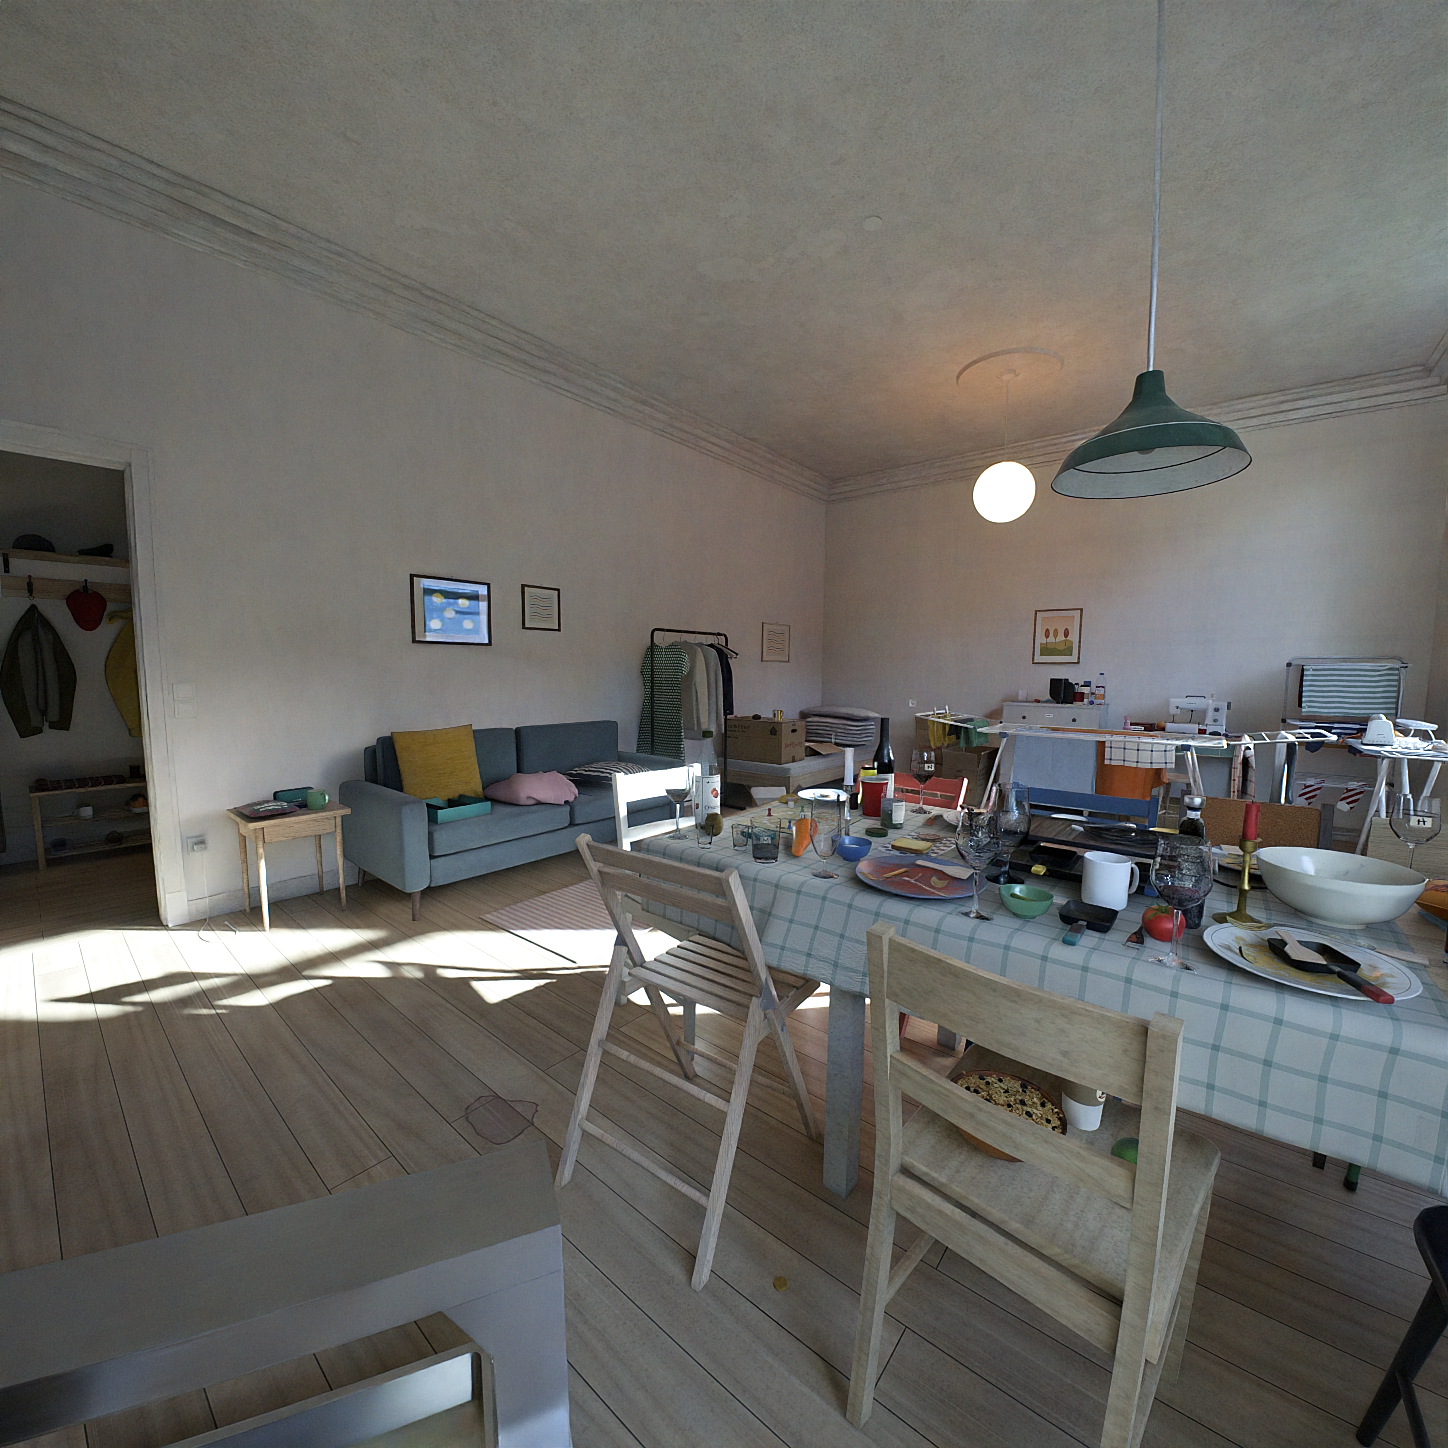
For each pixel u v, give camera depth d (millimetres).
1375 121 2114
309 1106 1631
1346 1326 1057
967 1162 920
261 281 2838
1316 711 3984
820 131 2288
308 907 3018
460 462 3673
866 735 6452
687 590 5292
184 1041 1897
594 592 4526
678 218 2766
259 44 1913
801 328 3681
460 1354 921
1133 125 2208
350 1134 1536
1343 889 1010
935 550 6187
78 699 3760
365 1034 1971
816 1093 1727
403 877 2784
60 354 2345
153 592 2626
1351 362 3845
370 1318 645
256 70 2004
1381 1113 743
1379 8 1724
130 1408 560
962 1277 1181
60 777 3718
